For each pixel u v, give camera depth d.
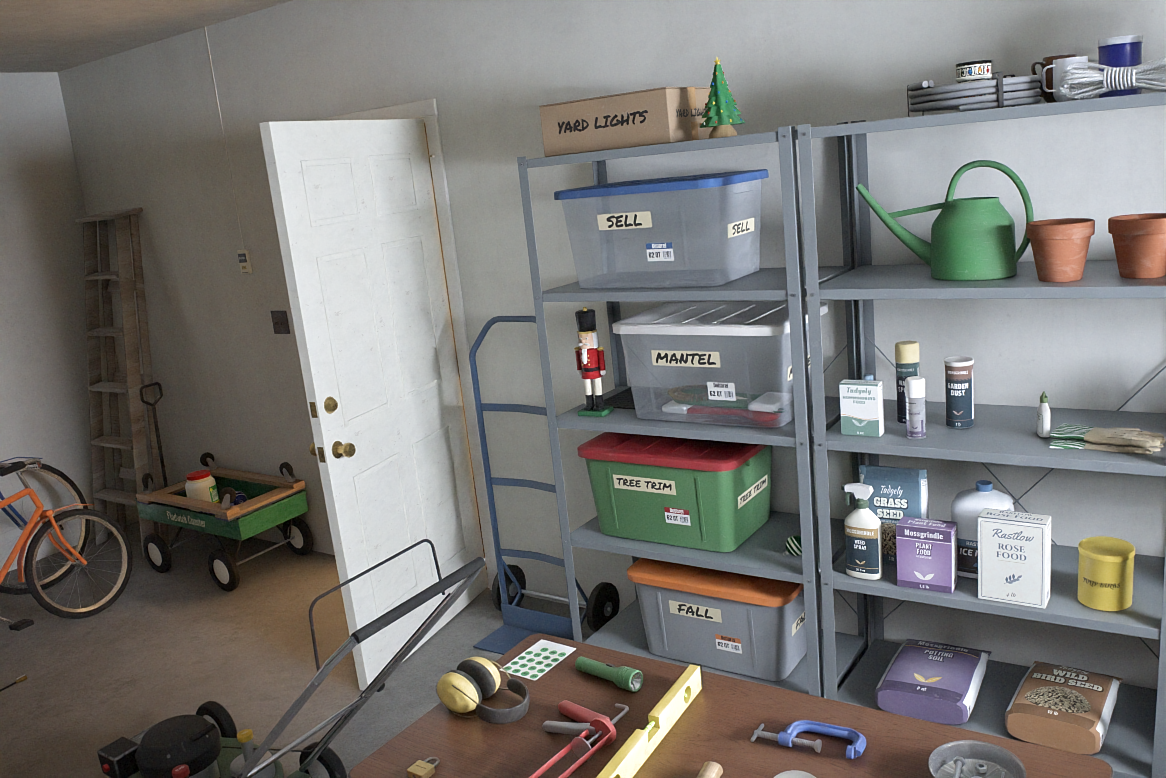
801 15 2.879
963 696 2.714
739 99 3.057
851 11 2.795
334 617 4.142
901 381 2.708
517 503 4.048
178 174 4.786
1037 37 2.542
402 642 3.669
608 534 3.283
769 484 3.231
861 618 3.263
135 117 4.872
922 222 2.837
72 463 5.358
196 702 3.545
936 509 3.036
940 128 2.741
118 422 5.373
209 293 4.887
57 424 5.278
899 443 2.582
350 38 3.913
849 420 2.691
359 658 3.455
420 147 3.776
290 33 4.099
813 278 2.576
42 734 3.420
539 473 3.936
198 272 4.895
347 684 3.568
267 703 3.490
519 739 1.829
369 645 3.482
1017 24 2.560
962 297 2.373
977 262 2.436
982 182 2.715
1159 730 2.358
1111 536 2.757
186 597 4.514
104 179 5.169
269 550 5.006
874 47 2.785
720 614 3.087
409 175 3.709
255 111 4.347
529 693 1.987
